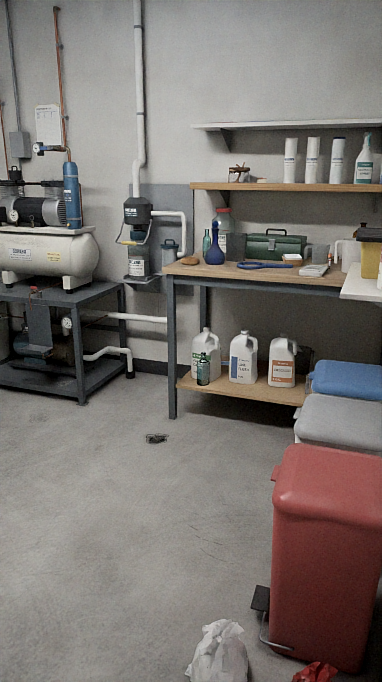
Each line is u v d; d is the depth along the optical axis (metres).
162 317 3.233
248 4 2.634
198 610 1.635
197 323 3.316
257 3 2.618
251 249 2.829
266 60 2.687
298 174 2.810
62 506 2.141
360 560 1.288
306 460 1.472
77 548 1.902
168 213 3.023
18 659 1.468
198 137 2.937
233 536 1.968
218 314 3.244
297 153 2.778
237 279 2.504
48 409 3.015
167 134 2.995
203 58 2.793
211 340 2.885
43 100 3.203
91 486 2.278
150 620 1.597
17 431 2.758
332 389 1.998
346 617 1.364
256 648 1.505
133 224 3.020
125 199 3.219
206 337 2.829
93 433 2.740
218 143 2.909
